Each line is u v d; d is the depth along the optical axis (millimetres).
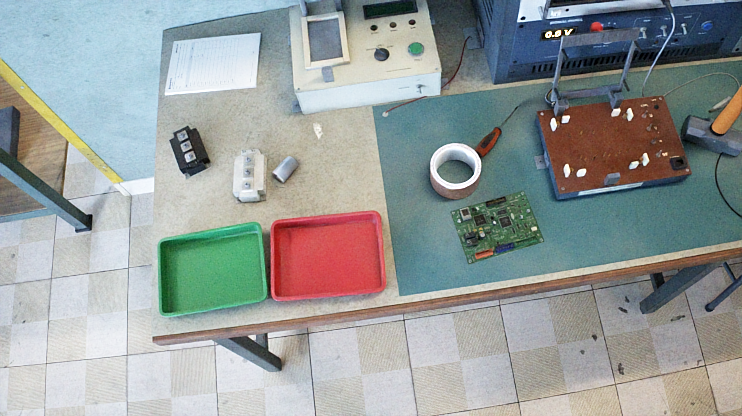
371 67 1186
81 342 1905
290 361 1842
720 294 1724
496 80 1236
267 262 1127
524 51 1150
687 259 1073
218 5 1338
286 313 1086
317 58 1199
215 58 1322
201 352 1870
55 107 1583
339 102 1227
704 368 1739
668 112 1157
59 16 1276
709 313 1805
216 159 1224
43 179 1941
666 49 1192
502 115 1218
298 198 1176
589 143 1140
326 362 1834
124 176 1994
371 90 1203
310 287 1100
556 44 1140
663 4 1034
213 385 1826
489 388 1770
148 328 1912
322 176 1192
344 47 1196
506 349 1813
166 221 1176
